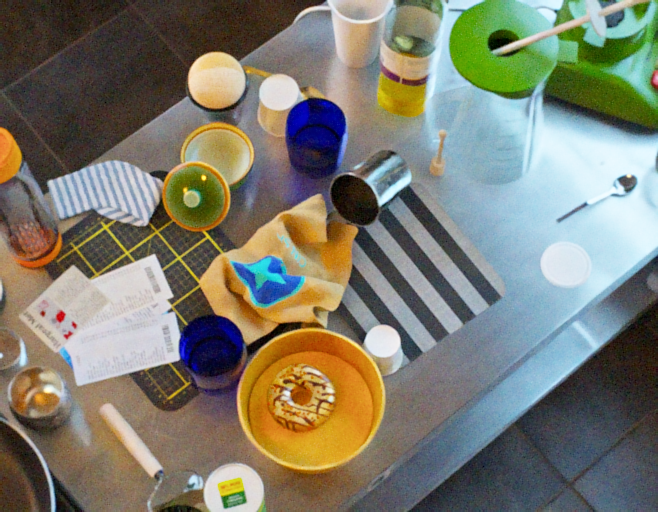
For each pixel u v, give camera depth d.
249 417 1.716
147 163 1.876
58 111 2.824
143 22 2.916
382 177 1.774
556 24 1.877
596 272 1.817
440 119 1.911
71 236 1.826
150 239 1.826
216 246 1.823
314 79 1.935
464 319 1.783
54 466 1.699
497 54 1.673
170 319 1.778
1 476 1.575
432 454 2.327
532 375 2.388
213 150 1.870
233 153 1.869
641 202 1.861
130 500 1.682
